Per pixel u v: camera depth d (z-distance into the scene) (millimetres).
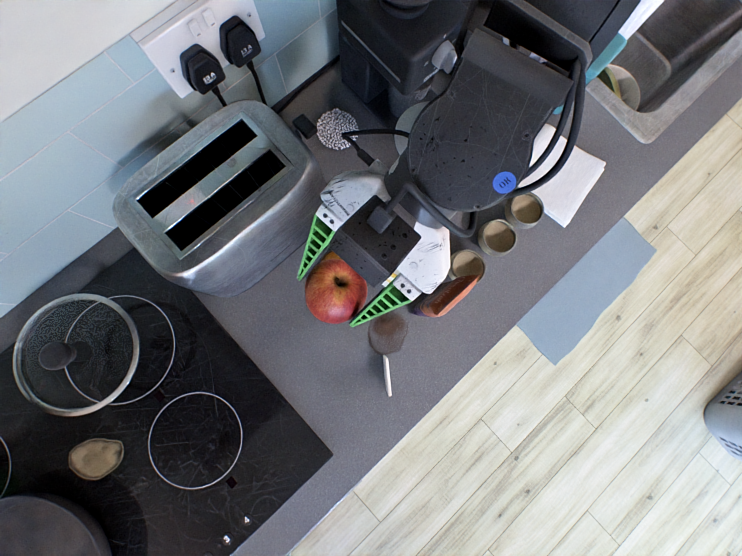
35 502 533
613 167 671
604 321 1561
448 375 601
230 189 451
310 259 337
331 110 659
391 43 462
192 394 570
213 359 580
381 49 487
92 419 558
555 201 645
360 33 499
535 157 653
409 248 214
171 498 547
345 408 585
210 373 576
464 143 161
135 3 93
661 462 1486
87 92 403
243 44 433
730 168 1699
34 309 582
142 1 94
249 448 563
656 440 1498
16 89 89
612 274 1586
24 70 87
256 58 540
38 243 517
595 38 172
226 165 436
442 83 679
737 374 1557
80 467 546
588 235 649
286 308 603
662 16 854
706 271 1618
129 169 531
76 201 507
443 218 182
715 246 1638
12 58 84
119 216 422
